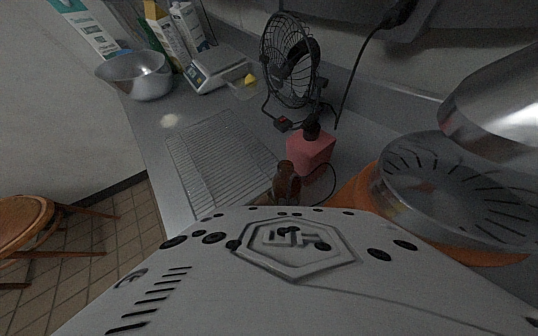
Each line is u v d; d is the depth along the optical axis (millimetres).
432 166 189
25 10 925
